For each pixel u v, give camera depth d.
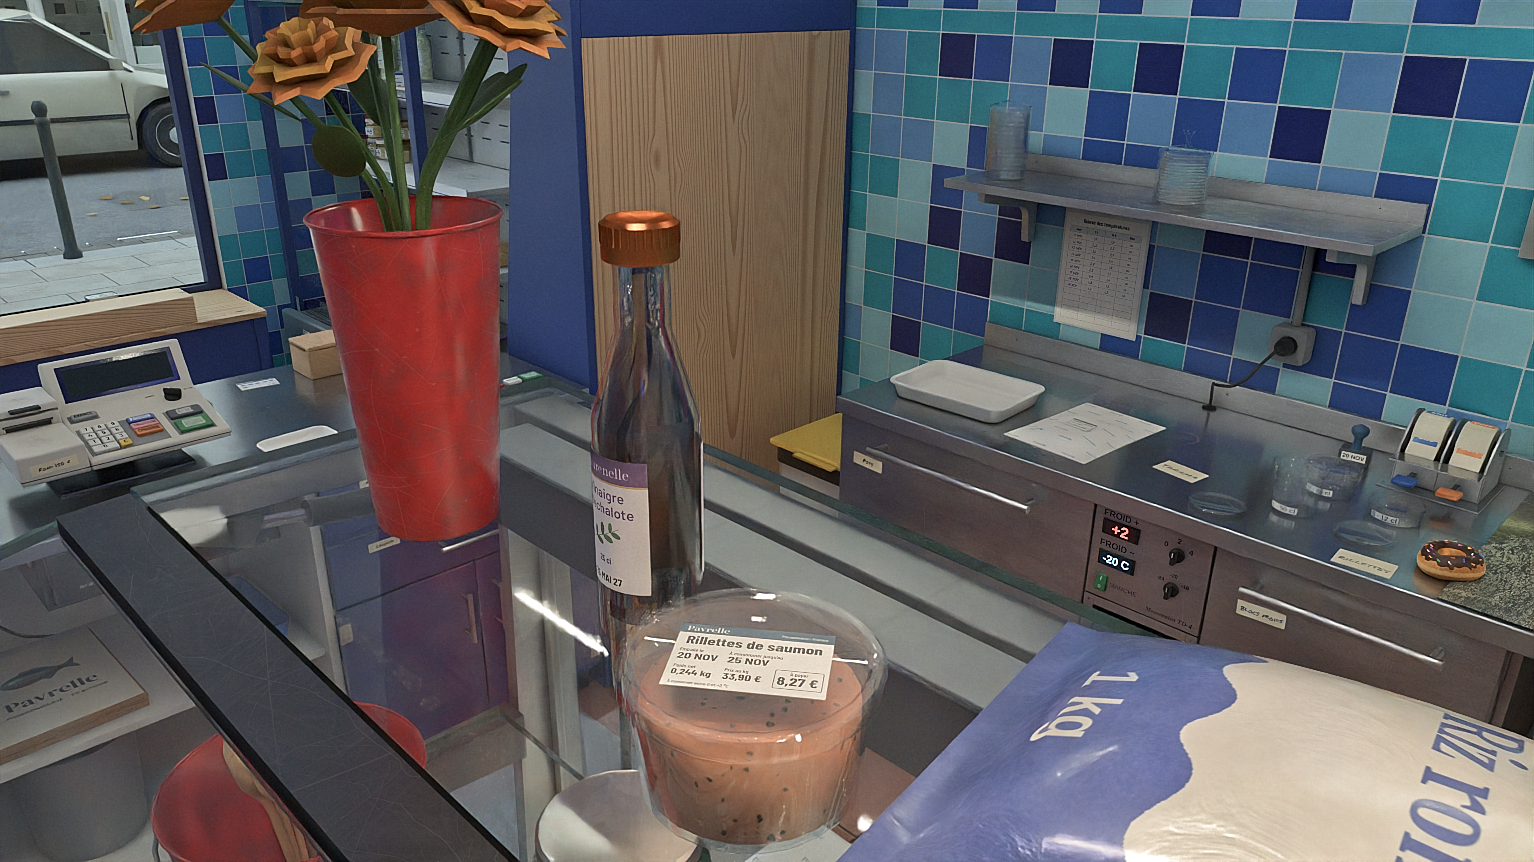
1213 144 2.373
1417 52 2.060
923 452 2.422
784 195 2.954
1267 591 1.934
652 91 2.556
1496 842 0.271
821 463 2.892
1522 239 1.999
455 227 0.525
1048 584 2.272
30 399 2.087
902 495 2.501
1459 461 2.048
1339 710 0.319
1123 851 0.289
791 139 2.914
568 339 2.682
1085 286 2.675
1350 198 2.195
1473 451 2.040
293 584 2.411
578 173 2.478
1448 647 1.742
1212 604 2.017
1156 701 0.337
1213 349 2.492
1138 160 2.503
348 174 0.514
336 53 0.456
